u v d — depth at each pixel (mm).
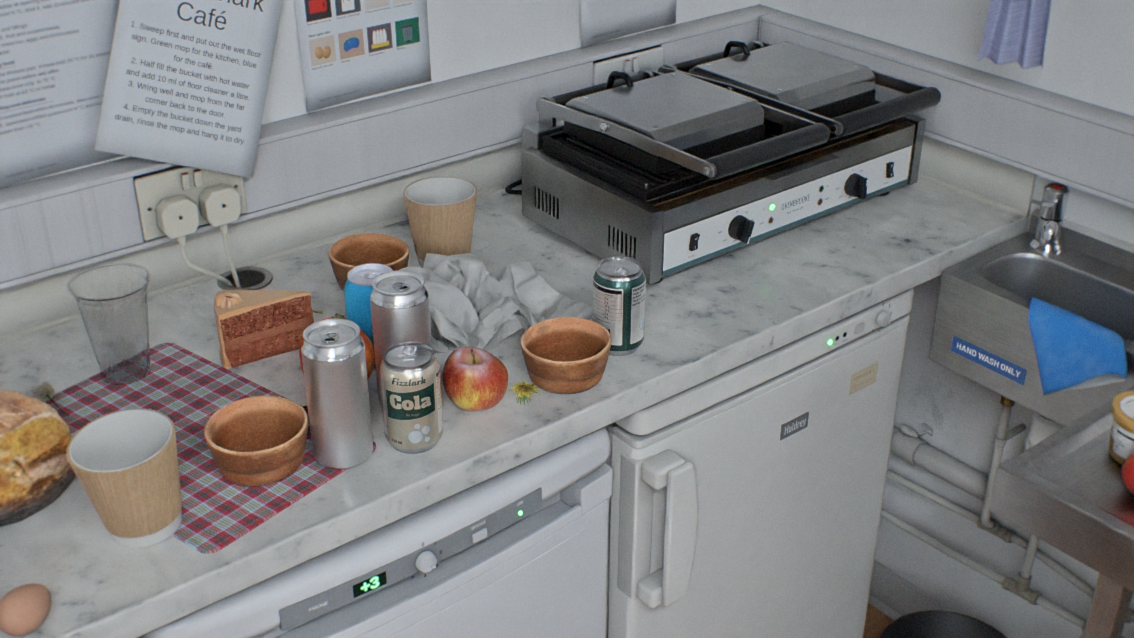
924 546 2425
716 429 1736
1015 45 1838
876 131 2042
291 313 1639
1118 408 1447
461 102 1951
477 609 1539
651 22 2190
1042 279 1958
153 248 1769
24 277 1628
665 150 1750
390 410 1436
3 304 1667
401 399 1421
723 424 1742
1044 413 1839
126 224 1688
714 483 1781
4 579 1277
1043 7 1795
